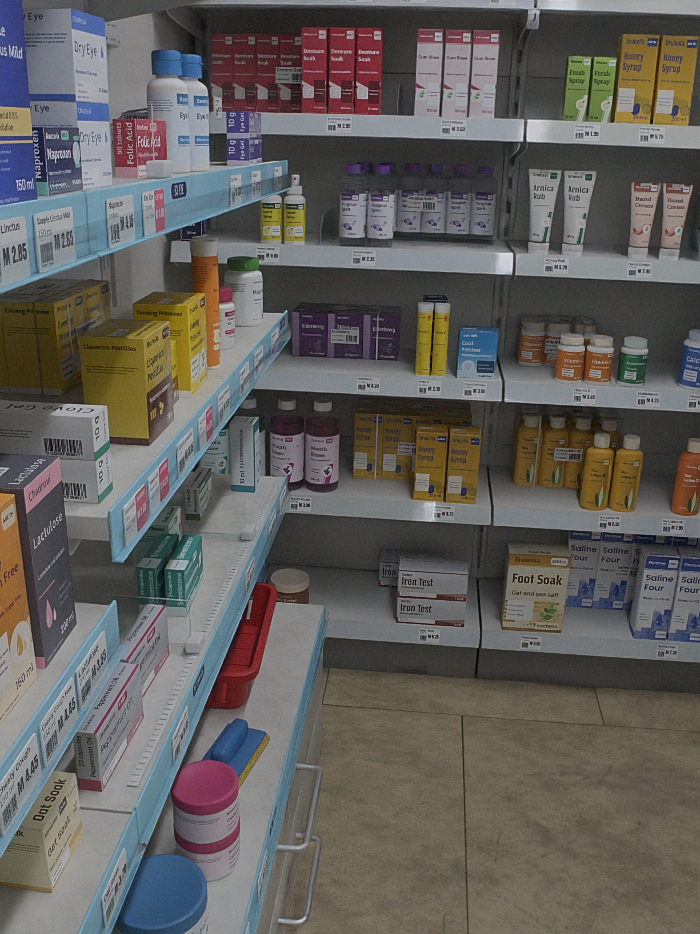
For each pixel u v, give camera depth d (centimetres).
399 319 186.0
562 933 136.6
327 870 147.9
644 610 189.3
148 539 111.4
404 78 178.8
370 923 137.8
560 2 147.8
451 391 174.3
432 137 157.4
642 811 162.5
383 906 141.0
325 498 185.9
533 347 184.2
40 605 55.5
